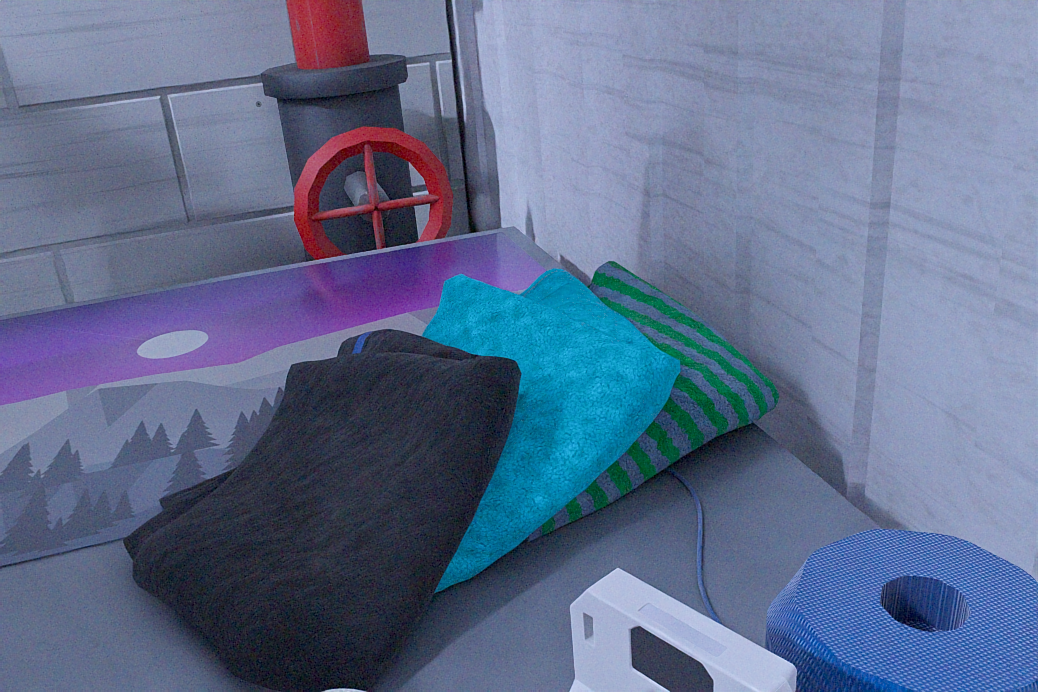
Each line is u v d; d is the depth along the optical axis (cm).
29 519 56.3
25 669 44.0
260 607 41.9
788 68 59.5
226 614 42.4
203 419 67.3
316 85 114.9
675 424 54.6
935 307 50.7
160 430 66.2
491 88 124.3
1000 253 45.3
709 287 74.4
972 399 49.3
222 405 69.2
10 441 66.4
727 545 49.0
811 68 57.1
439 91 143.4
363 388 51.9
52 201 130.7
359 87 116.2
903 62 49.2
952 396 50.8
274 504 48.2
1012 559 47.3
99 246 135.2
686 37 71.7
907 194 51.0
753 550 48.4
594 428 49.4
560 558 49.1
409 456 47.1
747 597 45.1
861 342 56.5
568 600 45.9
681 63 73.4
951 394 50.8
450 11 141.3
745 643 24.4
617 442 49.8
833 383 60.1
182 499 53.3
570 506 51.2
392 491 45.8
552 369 52.3
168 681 42.6
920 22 47.3
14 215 129.7
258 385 72.1
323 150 106.5
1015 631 27.9
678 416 54.8
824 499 52.2
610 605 26.4
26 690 42.7
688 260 79.4
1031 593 29.4
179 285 97.4
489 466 46.4
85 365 78.6
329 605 41.9
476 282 59.3
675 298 83.5
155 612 47.4
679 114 75.5
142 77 128.6
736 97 64.5
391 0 135.7
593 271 100.2
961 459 51.0
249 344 80.1
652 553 48.9
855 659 27.4
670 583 46.5
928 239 50.1
